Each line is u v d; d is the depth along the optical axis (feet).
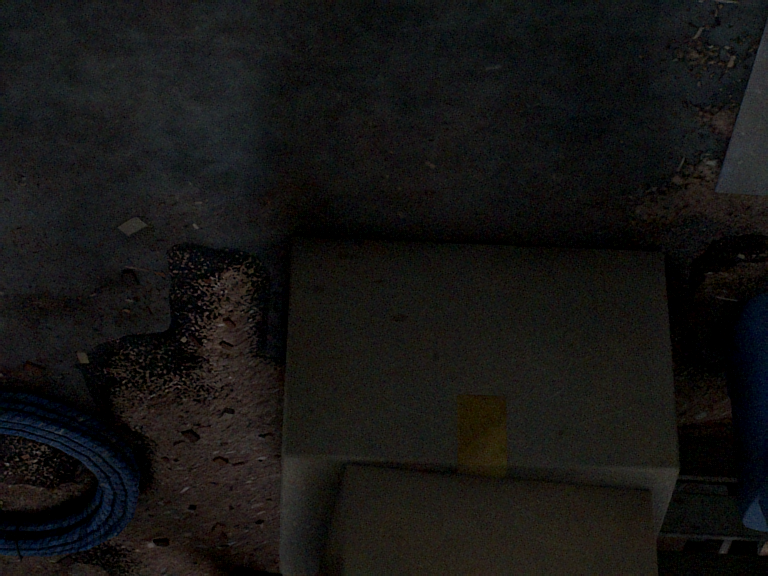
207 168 6.713
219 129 6.554
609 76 6.327
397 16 6.125
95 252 7.088
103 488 8.130
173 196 6.833
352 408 6.613
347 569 6.305
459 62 6.286
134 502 8.215
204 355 7.567
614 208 6.856
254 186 6.786
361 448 6.531
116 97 6.433
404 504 6.465
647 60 6.265
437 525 6.441
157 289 7.259
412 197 6.823
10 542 8.529
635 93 6.389
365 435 6.559
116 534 8.424
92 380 7.736
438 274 6.929
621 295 6.920
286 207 6.874
